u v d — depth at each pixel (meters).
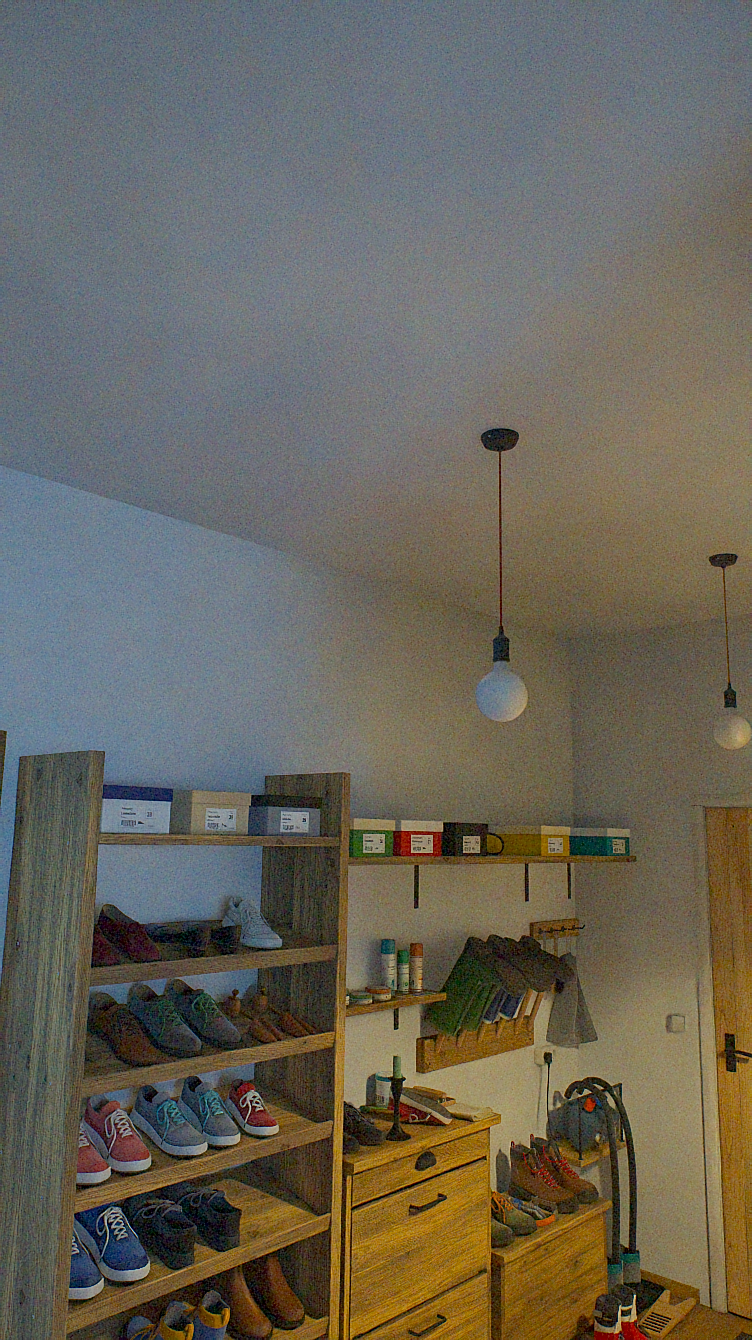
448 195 1.505
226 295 1.795
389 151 1.411
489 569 3.581
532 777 4.416
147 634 2.943
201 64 1.258
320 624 3.503
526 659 4.487
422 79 1.276
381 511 2.967
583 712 4.683
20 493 2.682
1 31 1.212
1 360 2.058
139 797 2.474
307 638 3.447
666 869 4.281
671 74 1.260
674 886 4.244
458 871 3.940
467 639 4.161
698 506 2.872
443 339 1.939
